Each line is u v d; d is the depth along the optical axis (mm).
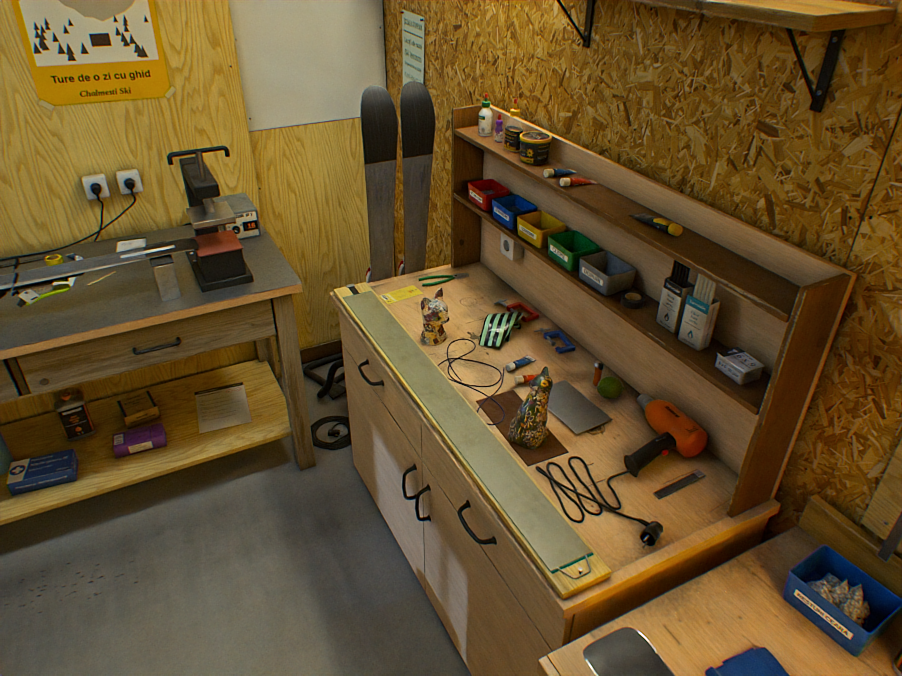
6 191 2479
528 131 2048
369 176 2163
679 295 1538
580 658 1222
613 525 1481
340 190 3172
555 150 1949
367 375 2253
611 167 1748
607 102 1756
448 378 1926
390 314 2184
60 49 2344
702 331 1499
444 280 2405
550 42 1906
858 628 1193
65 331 2131
